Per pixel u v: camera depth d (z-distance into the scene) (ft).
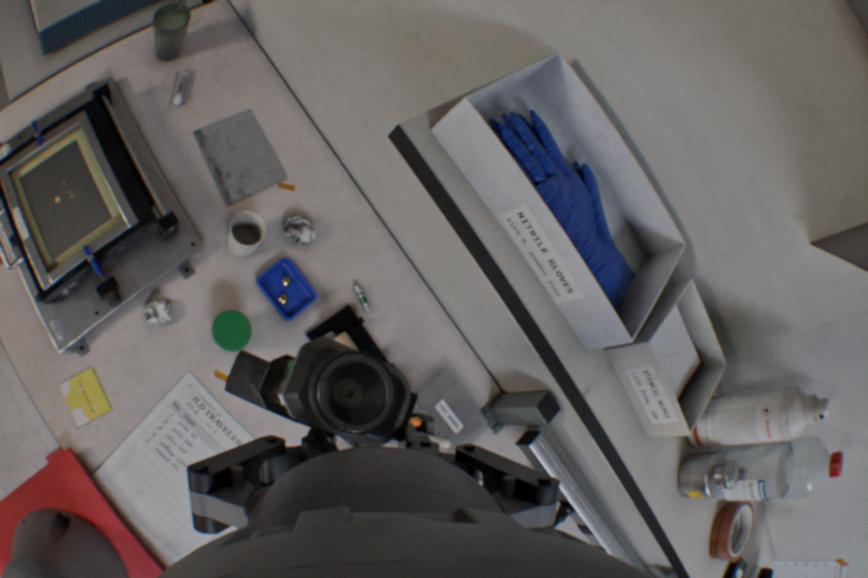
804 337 1.461
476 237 1.397
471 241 1.423
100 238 2.023
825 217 1.193
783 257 1.402
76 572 1.311
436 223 2.796
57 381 1.943
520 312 1.445
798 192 1.240
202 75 2.743
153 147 2.500
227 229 2.643
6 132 1.965
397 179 2.818
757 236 1.453
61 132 1.975
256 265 2.685
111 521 1.824
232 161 2.741
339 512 0.179
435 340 3.133
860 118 0.921
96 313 2.086
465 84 2.062
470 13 1.804
